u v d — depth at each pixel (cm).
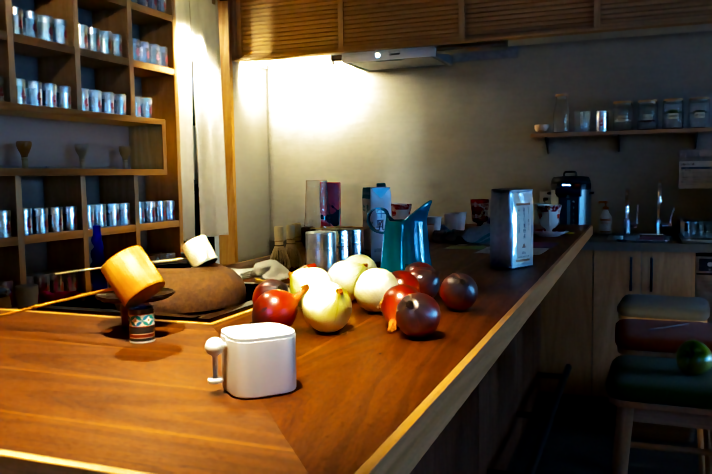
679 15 352.8
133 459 65.1
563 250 238.0
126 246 348.5
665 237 386.7
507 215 189.8
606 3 364.8
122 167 354.0
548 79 420.2
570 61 414.9
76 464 64.1
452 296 131.6
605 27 364.4
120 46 334.4
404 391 84.5
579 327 368.4
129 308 111.9
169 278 142.8
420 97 448.8
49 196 318.0
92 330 121.8
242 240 459.0
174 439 70.0
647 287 355.0
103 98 327.2
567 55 415.3
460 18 391.0
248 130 463.7
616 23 362.9
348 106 466.7
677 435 322.1
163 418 76.2
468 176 442.0
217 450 67.0
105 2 327.5
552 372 375.3
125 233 348.1
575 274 367.0
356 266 144.0
